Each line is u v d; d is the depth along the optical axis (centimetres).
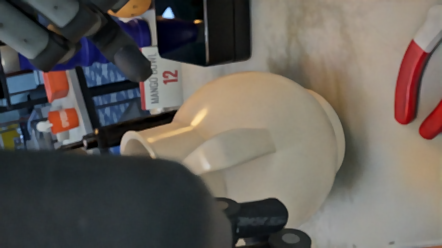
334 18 27.3
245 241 16.8
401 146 25.1
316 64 30.2
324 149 24.3
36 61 16.8
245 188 22.7
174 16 37.0
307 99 25.5
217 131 23.3
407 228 25.9
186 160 20.0
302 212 24.4
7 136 511.6
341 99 28.9
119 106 307.5
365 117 27.3
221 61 34.9
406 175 25.2
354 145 28.8
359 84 27.0
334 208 32.3
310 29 29.7
